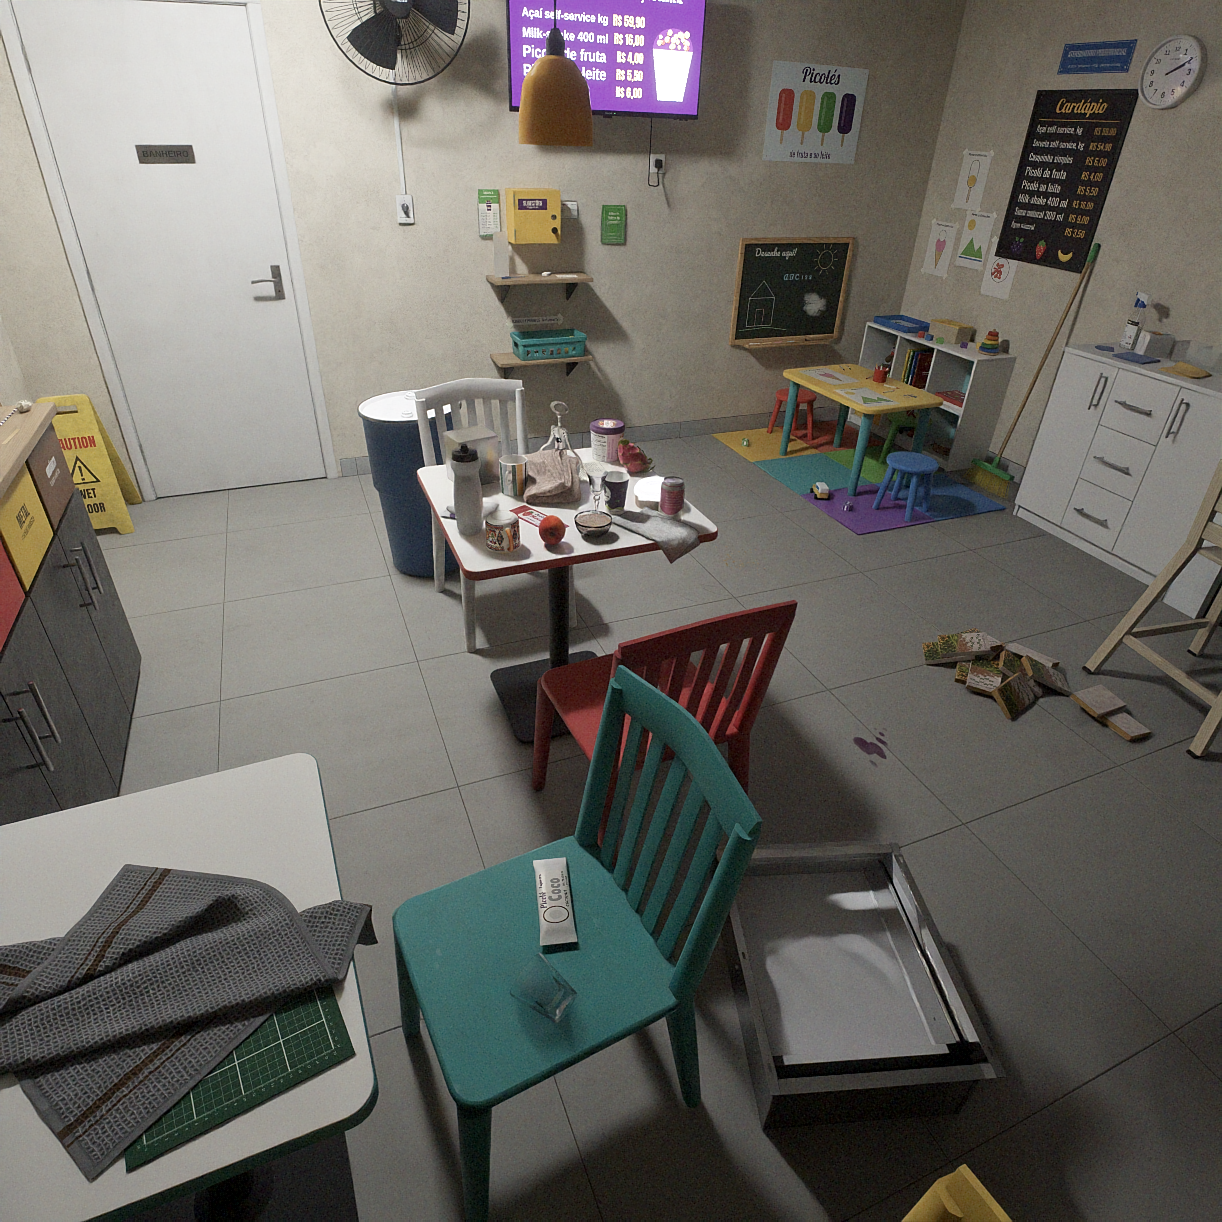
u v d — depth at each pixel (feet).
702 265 14.027
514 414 14.132
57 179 9.862
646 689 4.265
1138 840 6.949
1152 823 7.131
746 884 6.255
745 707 5.817
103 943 3.101
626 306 13.880
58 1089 2.655
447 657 9.030
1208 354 10.826
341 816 6.920
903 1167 4.647
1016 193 13.165
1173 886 6.513
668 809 4.209
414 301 12.445
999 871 6.616
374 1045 5.188
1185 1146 4.757
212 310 11.399
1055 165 12.398
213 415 12.161
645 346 14.432
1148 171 11.083
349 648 9.117
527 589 10.408
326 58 10.341
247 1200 4.265
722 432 16.095
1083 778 7.631
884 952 5.757
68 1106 2.606
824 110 13.365
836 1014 5.333
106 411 11.529
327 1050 2.823
